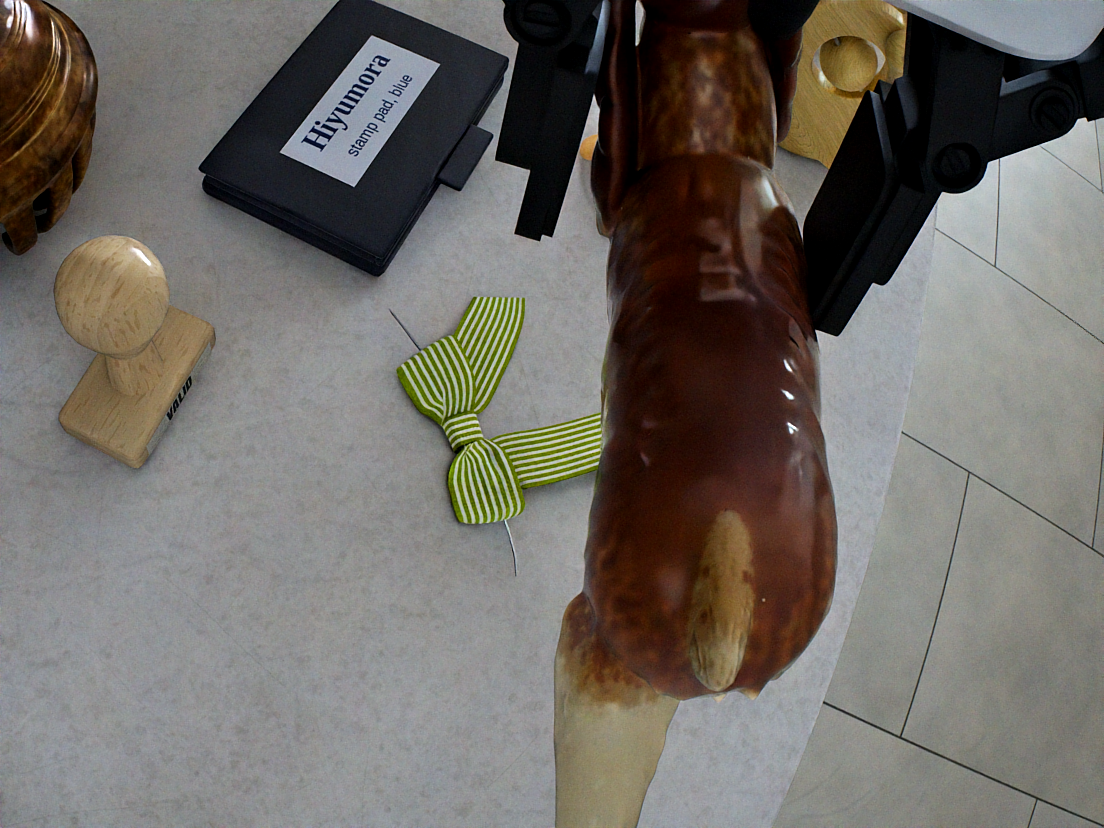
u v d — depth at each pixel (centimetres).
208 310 32.3
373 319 32.2
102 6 39.8
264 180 33.0
